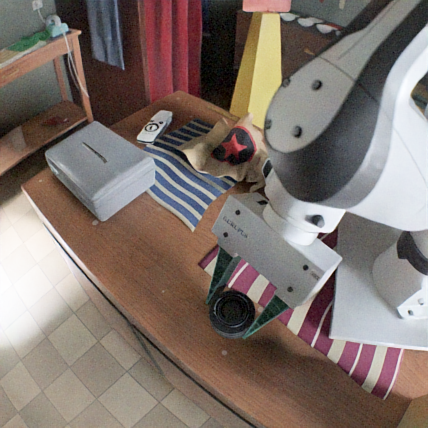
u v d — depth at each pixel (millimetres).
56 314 1390
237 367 489
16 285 1461
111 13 1357
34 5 1582
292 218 310
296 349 510
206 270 602
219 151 770
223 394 459
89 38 1710
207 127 882
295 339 522
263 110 1629
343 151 156
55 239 754
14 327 1310
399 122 156
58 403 1110
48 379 1175
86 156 670
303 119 167
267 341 519
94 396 1161
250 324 409
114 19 1364
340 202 184
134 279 582
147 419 1124
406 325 516
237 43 1877
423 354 491
